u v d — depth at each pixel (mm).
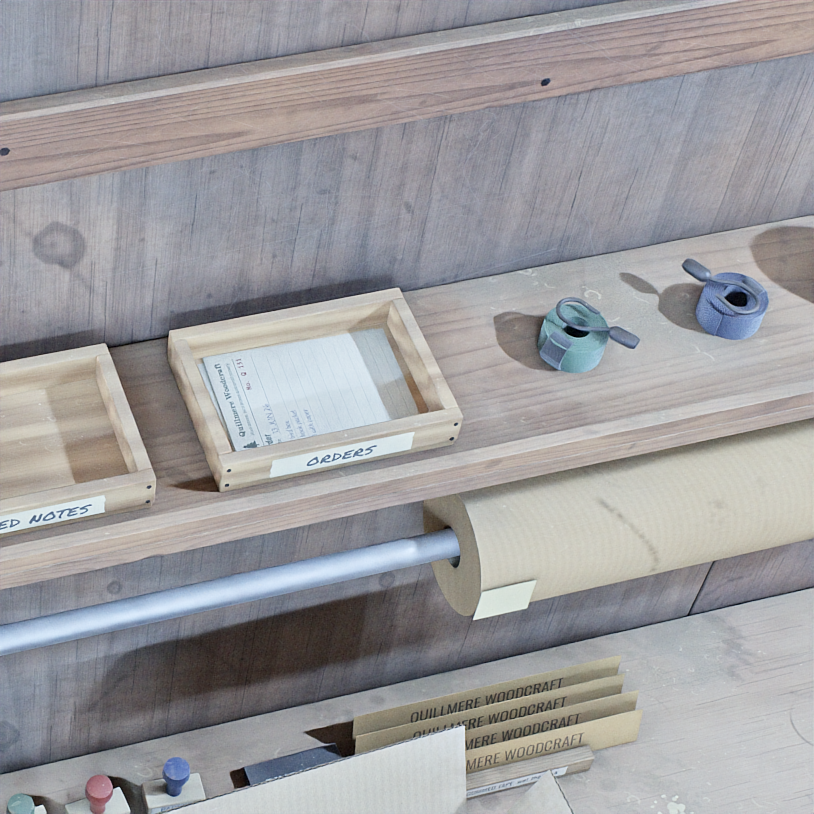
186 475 1507
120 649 1945
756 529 1771
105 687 1993
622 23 1431
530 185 1573
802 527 1788
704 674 2174
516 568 1719
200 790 2039
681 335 1613
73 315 1542
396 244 1584
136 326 1573
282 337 1576
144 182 1450
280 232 1534
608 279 1647
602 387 1576
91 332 1564
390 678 2145
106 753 2086
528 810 1709
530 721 2076
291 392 1549
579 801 2073
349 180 1510
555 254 1650
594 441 1526
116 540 1450
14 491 1482
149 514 1483
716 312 1597
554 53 1436
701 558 1782
